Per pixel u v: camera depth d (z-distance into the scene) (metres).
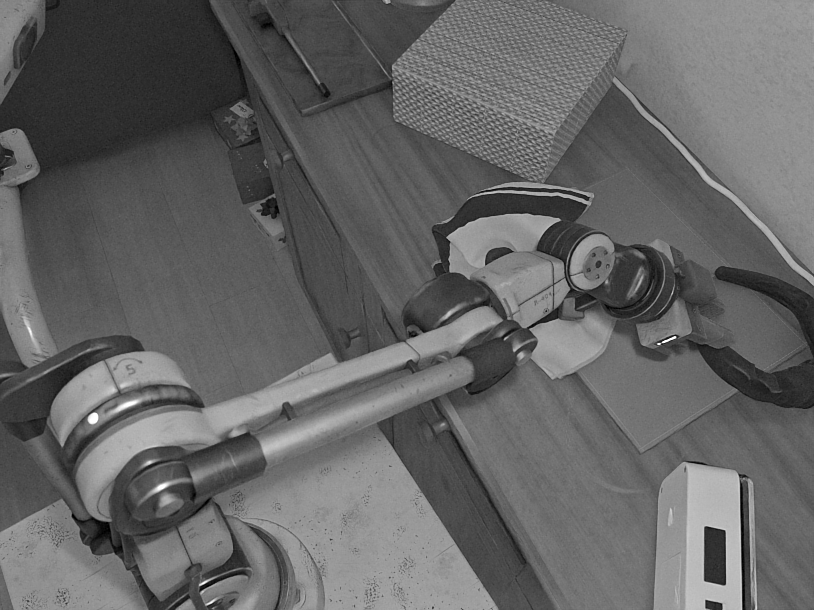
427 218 0.724
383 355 0.361
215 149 1.890
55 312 1.606
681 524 0.487
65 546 0.660
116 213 1.769
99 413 0.272
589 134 0.790
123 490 0.248
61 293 1.635
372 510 0.678
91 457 0.268
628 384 0.612
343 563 0.650
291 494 0.687
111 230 1.739
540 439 0.590
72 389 0.281
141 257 1.691
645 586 0.525
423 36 0.761
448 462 0.796
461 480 0.769
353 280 0.894
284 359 1.533
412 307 0.408
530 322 0.426
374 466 0.702
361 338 1.027
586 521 0.552
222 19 0.921
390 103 0.821
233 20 0.913
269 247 1.704
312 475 0.697
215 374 1.515
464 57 0.741
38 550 0.658
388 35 0.891
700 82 0.750
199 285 1.644
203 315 1.598
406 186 0.749
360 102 0.822
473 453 0.589
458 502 0.865
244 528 0.510
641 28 0.801
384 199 0.739
